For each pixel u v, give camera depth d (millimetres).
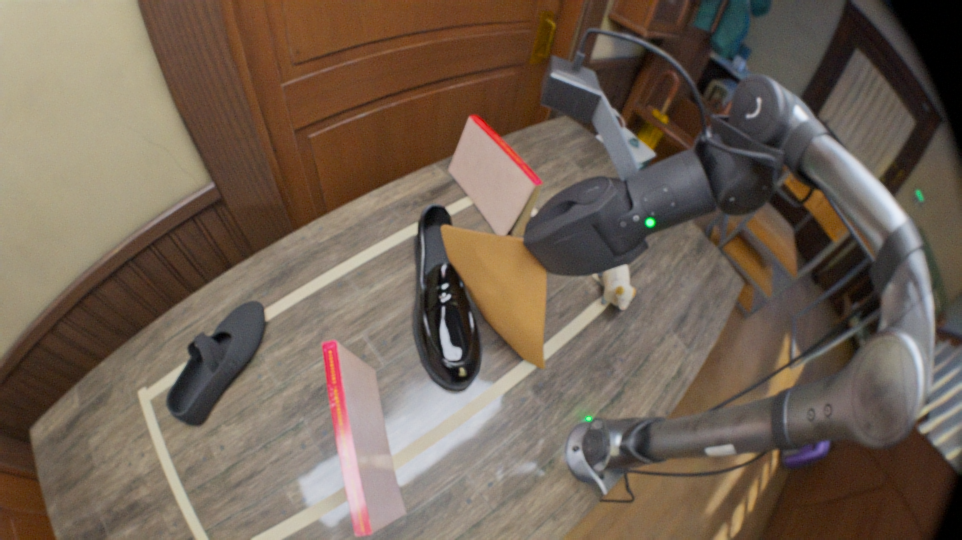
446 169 730
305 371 518
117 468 411
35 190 262
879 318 1084
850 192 85
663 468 1145
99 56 219
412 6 512
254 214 621
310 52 491
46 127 221
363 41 531
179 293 633
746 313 1476
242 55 376
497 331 520
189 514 399
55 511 336
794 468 1013
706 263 661
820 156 106
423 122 811
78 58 195
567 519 429
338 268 603
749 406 191
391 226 650
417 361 534
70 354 487
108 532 352
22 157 212
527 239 371
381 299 579
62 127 244
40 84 170
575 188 336
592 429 394
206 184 507
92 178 339
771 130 140
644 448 325
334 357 385
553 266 382
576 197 326
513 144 789
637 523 1047
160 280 572
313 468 454
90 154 311
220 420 473
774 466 1092
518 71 836
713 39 964
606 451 359
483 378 525
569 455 463
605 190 295
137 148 369
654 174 263
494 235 415
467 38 646
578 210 313
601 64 868
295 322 554
